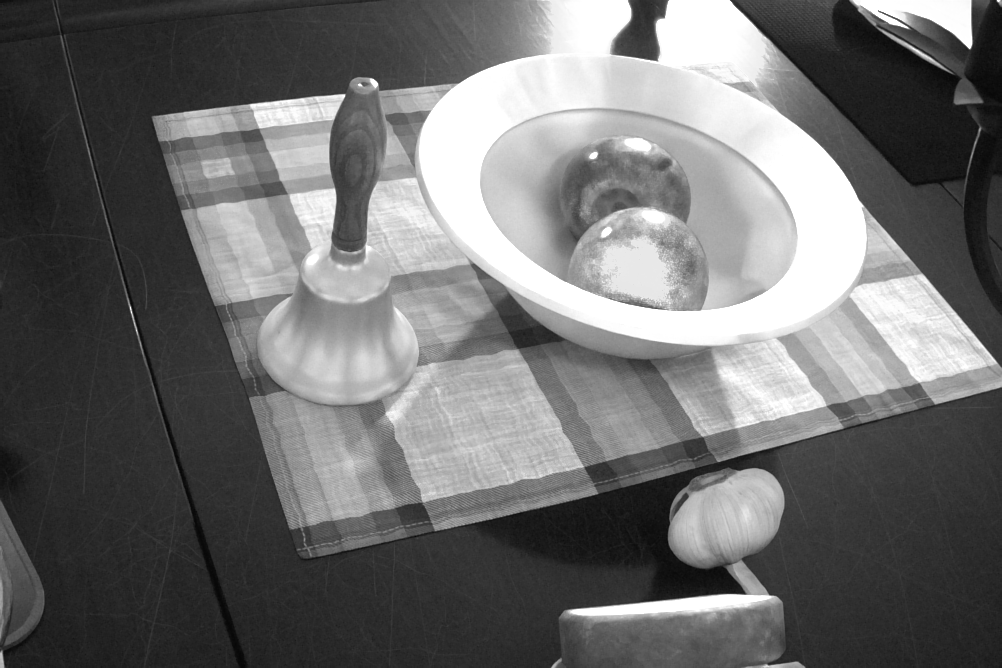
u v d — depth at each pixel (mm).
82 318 651
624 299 634
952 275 796
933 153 895
